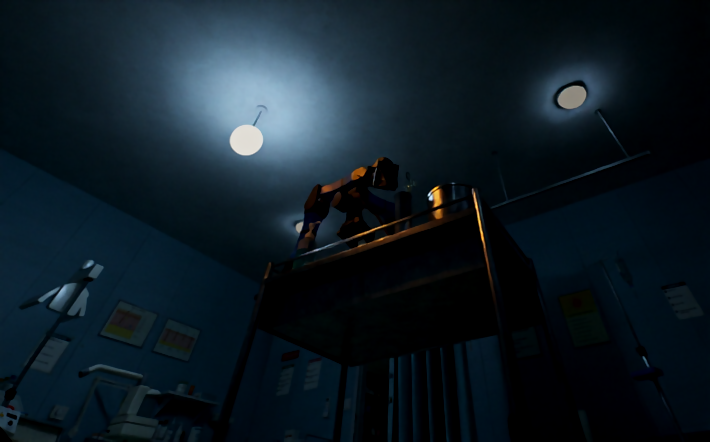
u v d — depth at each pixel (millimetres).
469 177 3627
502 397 3079
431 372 2269
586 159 3497
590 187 3777
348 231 1281
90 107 2967
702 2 2492
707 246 3060
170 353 3725
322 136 3228
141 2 2410
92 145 3243
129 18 2480
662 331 2837
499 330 657
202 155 3354
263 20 2512
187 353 3861
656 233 3324
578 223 3767
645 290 3072
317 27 2556
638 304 3031
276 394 4220
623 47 2708
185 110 3008
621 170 3614
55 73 2752
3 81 2789
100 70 2742
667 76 2887
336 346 1116
